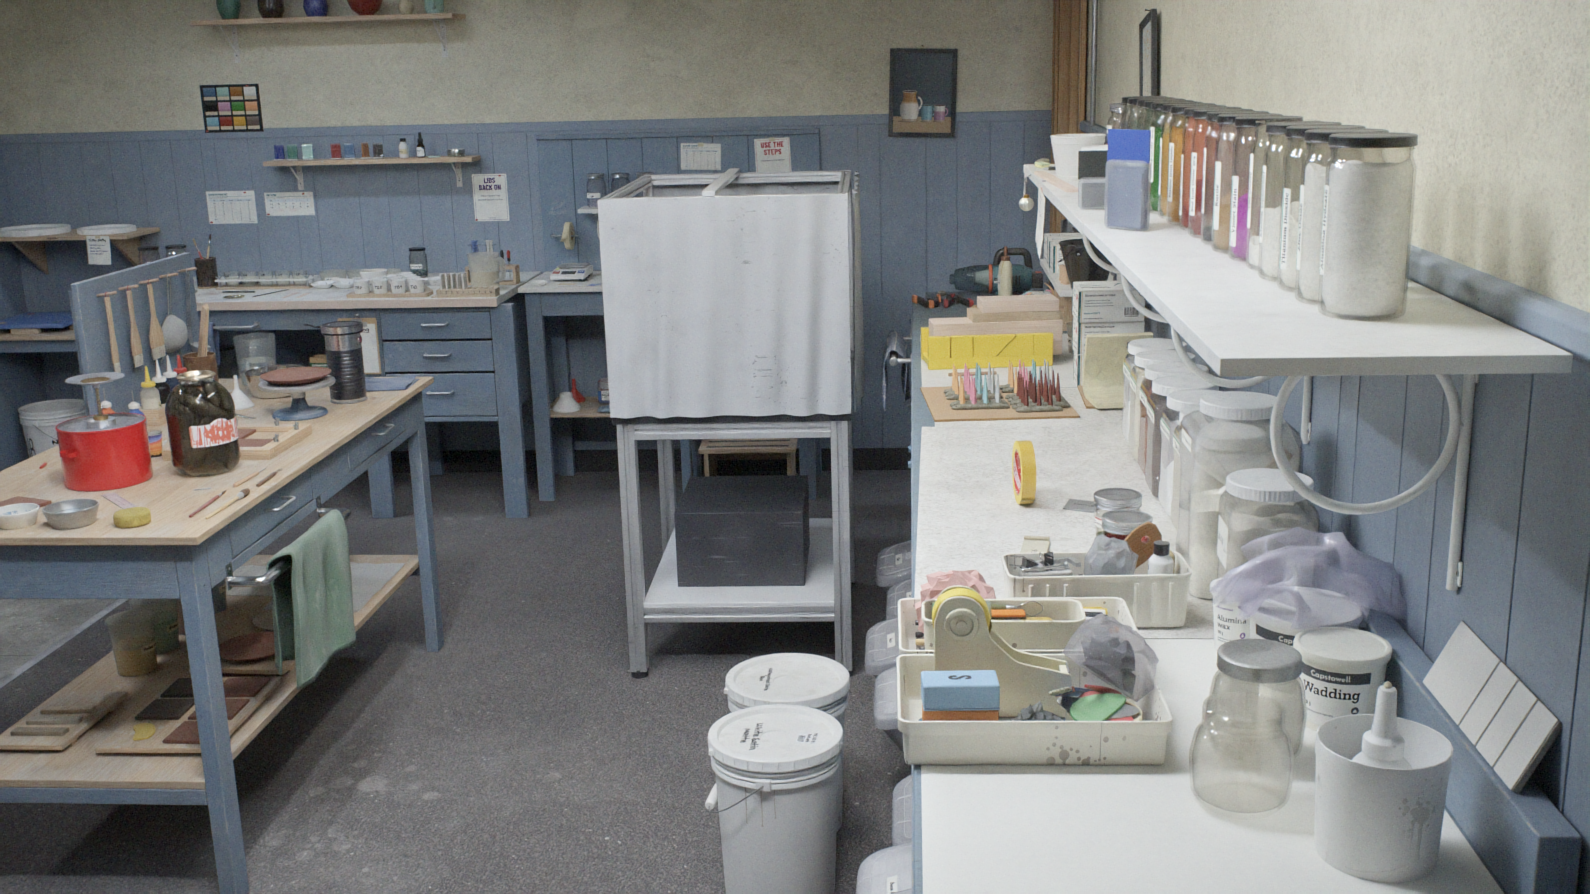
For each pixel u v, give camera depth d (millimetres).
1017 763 1709
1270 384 2559
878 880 2974
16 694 4543
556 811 3747
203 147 6612
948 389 3551
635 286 4214
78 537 3133
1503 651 1553
